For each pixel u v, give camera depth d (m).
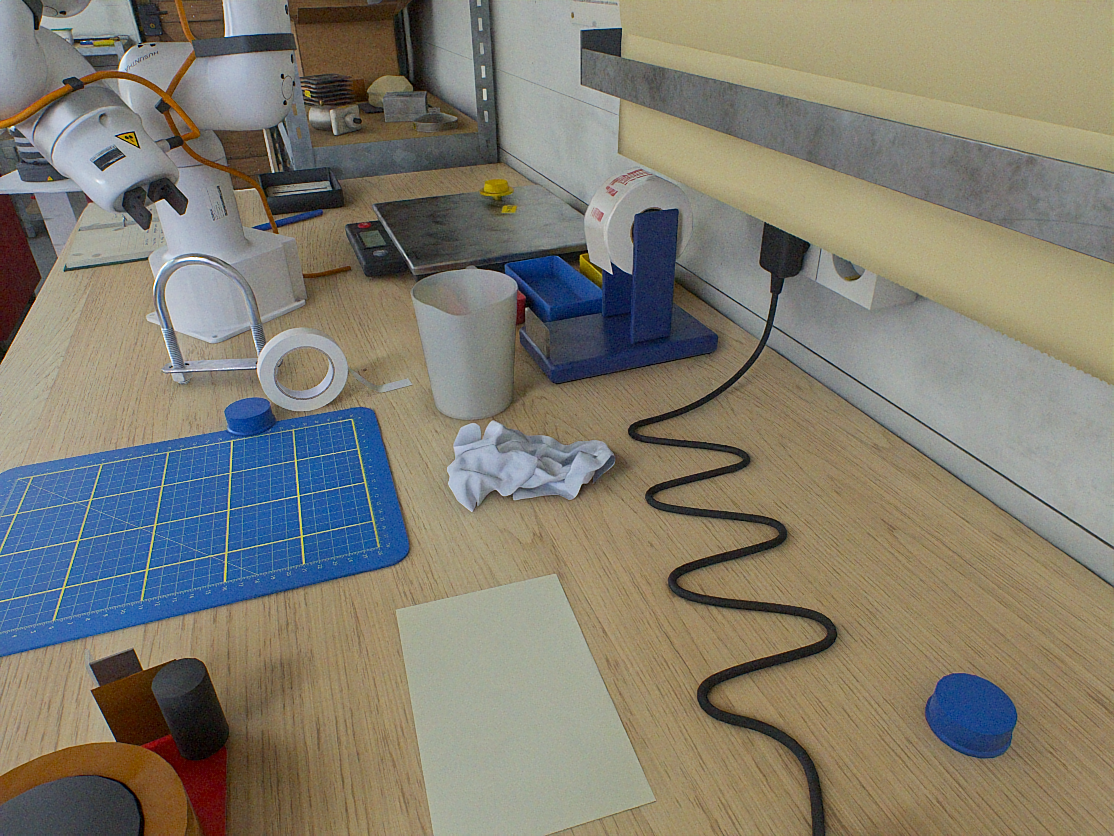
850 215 0.392
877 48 0.348
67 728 0.406
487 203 1.132
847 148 0.350
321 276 0.976
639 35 0.555
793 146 0.385
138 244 1.072
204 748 0.380
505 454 0.563
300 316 0.871
